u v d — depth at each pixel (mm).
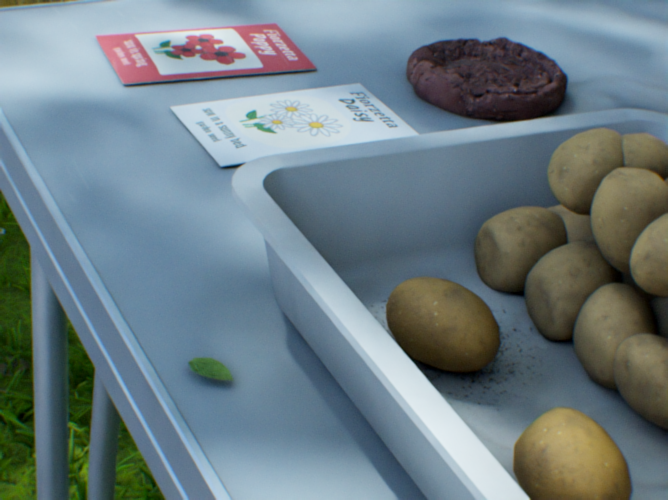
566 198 539
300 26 834
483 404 508
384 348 444
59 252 613
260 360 530
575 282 537
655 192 504
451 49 787
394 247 584
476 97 734
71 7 834
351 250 576
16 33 792
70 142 677
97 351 577
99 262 582
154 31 804
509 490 388
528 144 596
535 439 451
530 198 607
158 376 515
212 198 639
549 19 880
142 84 743
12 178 682
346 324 454
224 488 463
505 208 603
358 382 487
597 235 519
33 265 836
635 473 480
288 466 477
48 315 853
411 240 587
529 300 552
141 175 653
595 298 525
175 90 739
